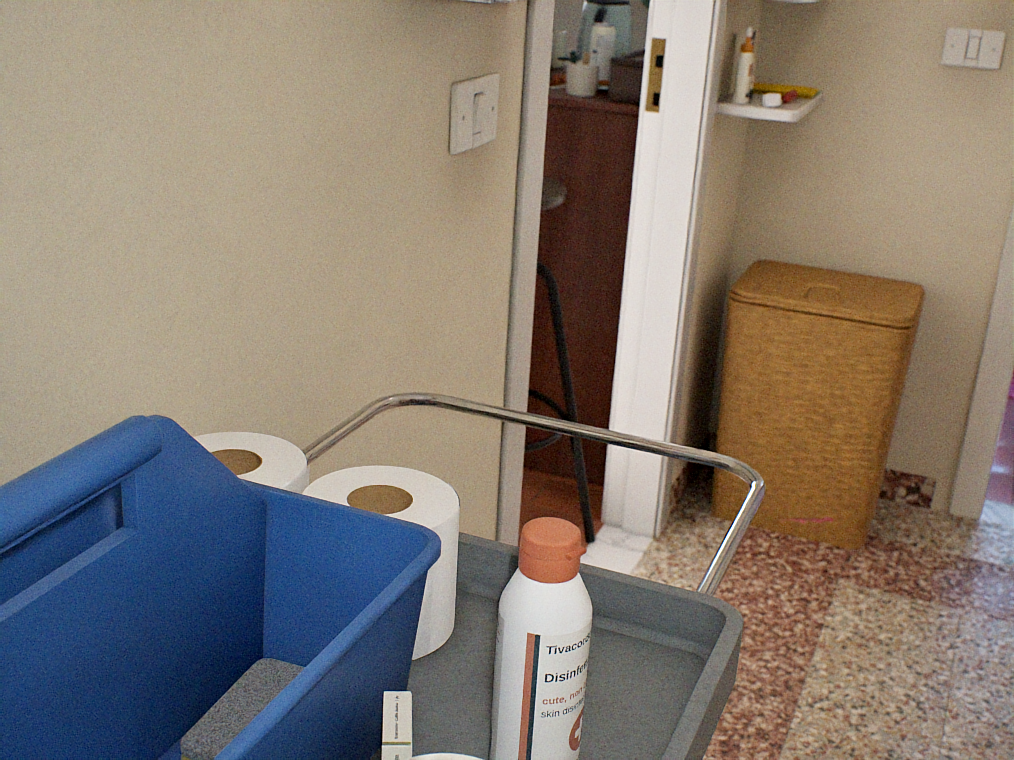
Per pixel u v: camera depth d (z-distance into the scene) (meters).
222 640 0.764
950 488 2.986
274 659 0.762
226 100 0.975
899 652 2.422
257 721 0.569
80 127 0.829
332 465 1.264
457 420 1.559
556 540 0.661
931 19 2.672
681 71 2.437
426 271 1.387
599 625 0.888
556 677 0.677
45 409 0.850
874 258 2.881
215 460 0.718
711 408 3.160
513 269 1.632
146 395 0.952
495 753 0.711
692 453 1.123
